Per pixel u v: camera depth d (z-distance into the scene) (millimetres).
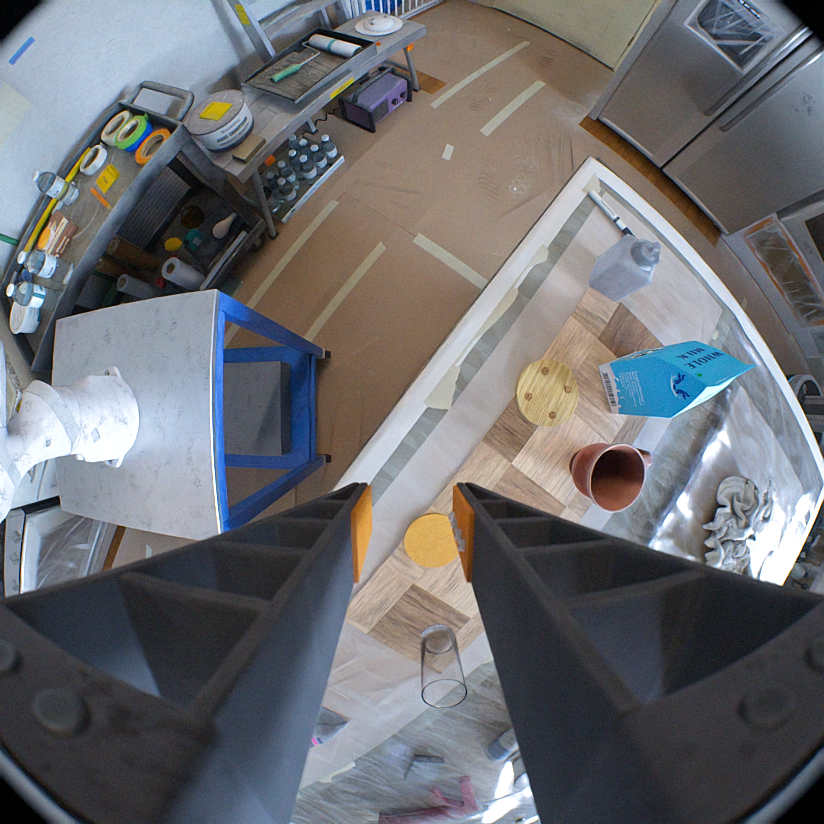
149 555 1492
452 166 1446
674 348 397
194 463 566
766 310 1461
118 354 561
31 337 681
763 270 1338
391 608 567
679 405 375
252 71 1076
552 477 562
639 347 556
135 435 561
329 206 1450
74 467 567
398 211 1453
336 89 968
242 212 1127
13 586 667
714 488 548
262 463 1258
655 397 420
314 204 1450
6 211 531
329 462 1481
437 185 1449
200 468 567
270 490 841
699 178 1179
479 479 562
